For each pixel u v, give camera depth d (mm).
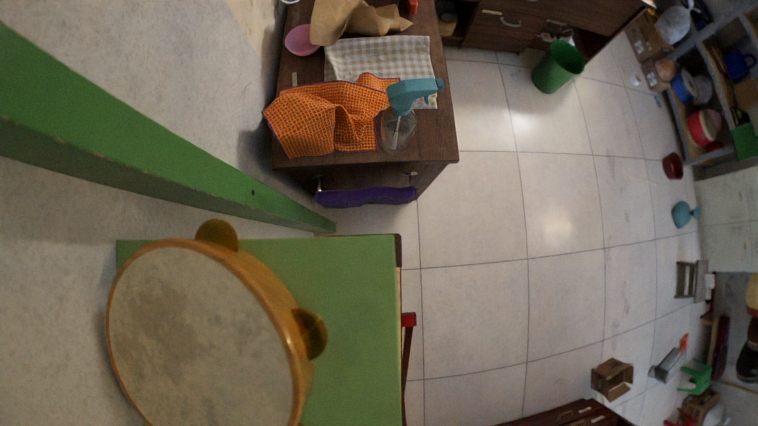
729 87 959
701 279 1148
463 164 1413
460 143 1427
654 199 1434
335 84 599
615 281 1354
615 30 1111
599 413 1017
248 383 160
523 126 1455
